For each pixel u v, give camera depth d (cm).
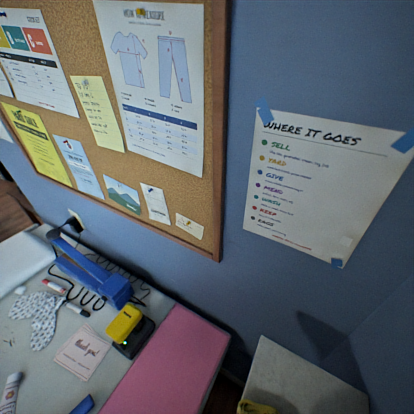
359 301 42.6
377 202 30.4
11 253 93.2
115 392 61.7
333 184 32.0
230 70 30.2
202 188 44.7
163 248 71.5
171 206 53.7
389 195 29.3
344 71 24.4
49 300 81.5
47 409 59.0
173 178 47.4
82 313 78.4
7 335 72.7
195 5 26.7
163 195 52.5
